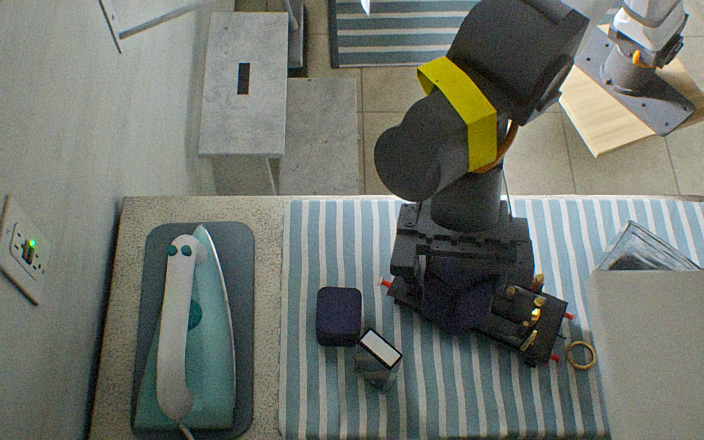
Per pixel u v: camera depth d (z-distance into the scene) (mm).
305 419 806
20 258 709
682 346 390
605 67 1005
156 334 883
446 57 553
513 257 583
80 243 900
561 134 2218
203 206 1050
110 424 905
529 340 784
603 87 1012
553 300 845
